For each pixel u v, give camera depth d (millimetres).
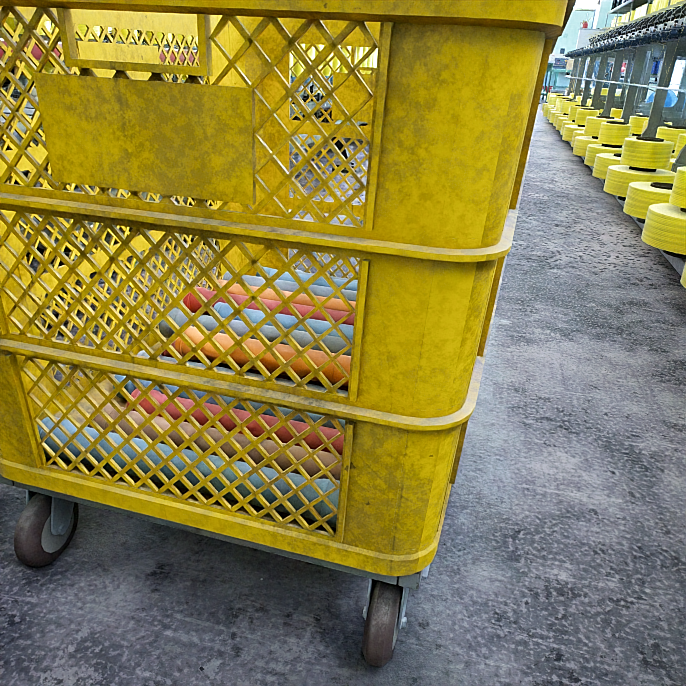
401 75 424
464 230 461
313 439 752
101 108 496
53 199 546
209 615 752
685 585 838
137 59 929
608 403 1292
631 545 904
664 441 1168
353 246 477
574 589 821
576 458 1101
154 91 477
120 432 647
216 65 1155
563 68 20539
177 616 749
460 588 813
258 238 507
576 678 701
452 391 533
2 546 837
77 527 878
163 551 844
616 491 1020
